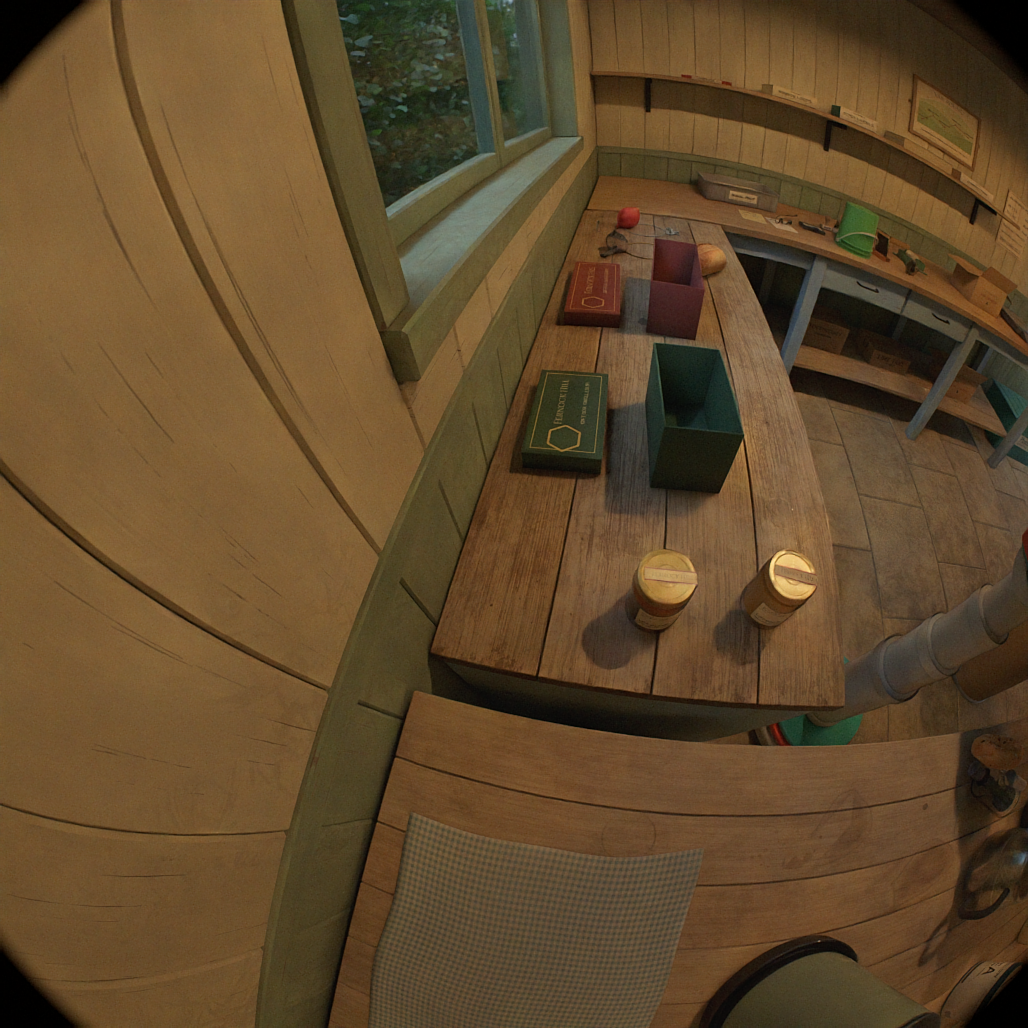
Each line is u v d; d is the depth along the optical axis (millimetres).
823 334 1585
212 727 161
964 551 1209
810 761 309
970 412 1369
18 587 65
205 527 160
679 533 506
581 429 574
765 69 853
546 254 775
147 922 75
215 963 104
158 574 134
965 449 1517
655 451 510
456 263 346
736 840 282
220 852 147
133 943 57
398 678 390
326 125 152
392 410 320
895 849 219
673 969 212
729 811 301
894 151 860
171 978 63
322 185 176
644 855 291
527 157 699
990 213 713
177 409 134
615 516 530
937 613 541
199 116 81
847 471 1527
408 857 305
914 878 185
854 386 1838
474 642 457
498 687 555
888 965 119
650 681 413
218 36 56
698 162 1411
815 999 99
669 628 442
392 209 383
